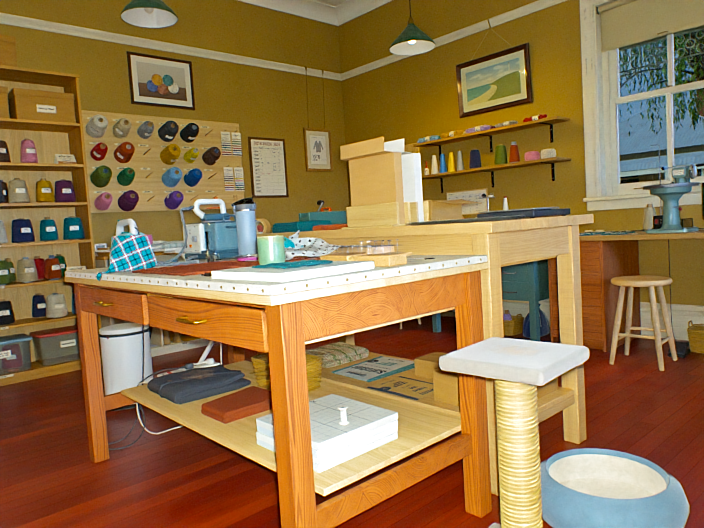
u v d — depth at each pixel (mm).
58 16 4176
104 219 4407
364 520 1727
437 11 5040
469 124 4895
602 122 4108
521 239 1919
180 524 1772
